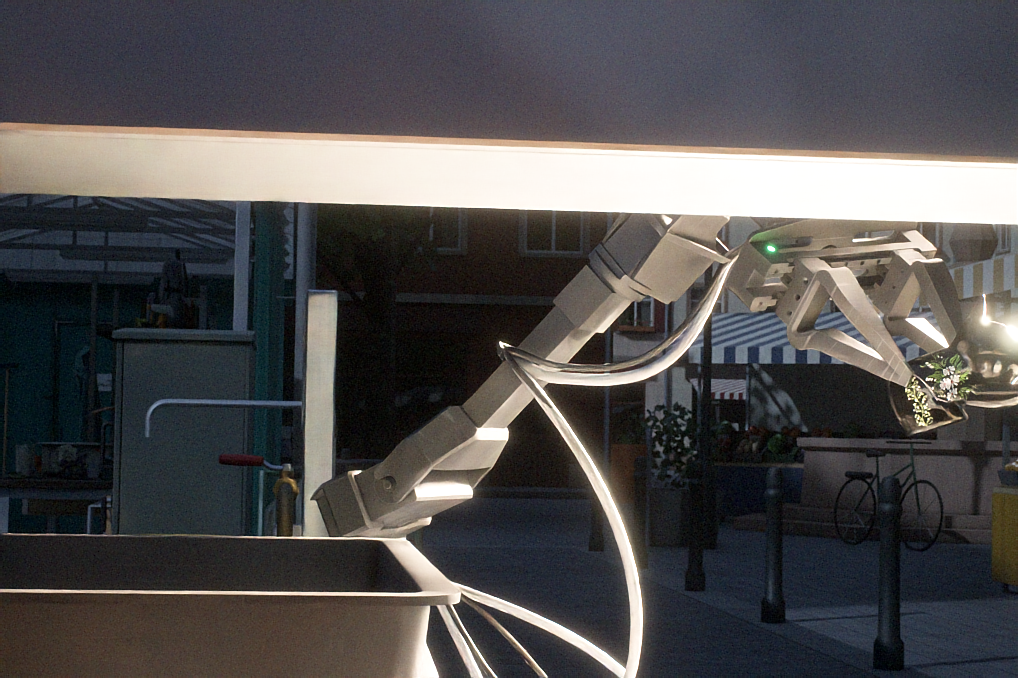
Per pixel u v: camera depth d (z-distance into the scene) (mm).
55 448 7392
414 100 637
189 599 782
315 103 634
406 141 637
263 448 6397
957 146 656
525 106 641
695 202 785
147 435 4575
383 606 802
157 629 793
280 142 641
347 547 1195
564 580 14846
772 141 649
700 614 12223
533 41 642
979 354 1139
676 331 1291
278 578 1188
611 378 1283
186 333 5393
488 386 1323
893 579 9498
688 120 647
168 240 16781
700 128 647
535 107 641
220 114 630
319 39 635
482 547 18897
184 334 5392
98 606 790
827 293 1176
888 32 655
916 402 1146
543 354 1308
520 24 642
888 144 654
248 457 3089
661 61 647
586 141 643
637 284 1295
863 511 20571
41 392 16547
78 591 784
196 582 1182
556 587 14150
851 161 660
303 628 800
